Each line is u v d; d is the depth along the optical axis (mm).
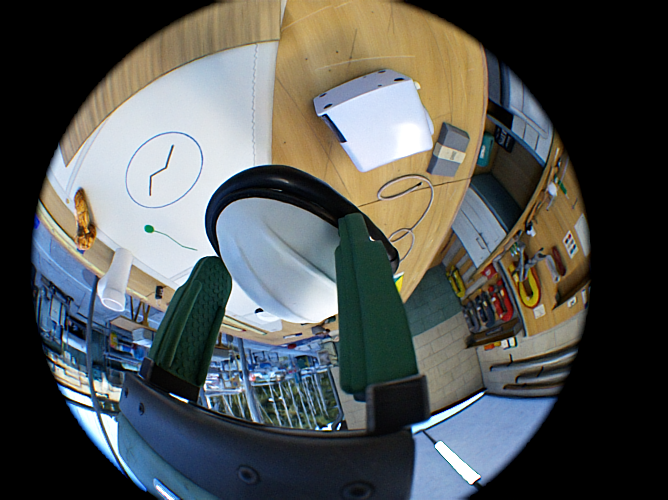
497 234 1022
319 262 85
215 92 142
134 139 133
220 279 104
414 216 484
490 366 1675
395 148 195
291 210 76
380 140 187
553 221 430
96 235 210
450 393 1998
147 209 248
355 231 68
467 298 2317
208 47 67
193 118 162
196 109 152
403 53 108
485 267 1364
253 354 6675
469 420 1242
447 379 2151
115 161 136
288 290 81
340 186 349
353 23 67
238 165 257
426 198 425
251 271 73
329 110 152
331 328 1486
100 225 202
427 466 796
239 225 69
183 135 177
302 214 79
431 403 2042
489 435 575
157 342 58
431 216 502
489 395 1467
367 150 204
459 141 247
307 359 12040
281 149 255
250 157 252
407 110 139
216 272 103
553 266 504
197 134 186
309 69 146
